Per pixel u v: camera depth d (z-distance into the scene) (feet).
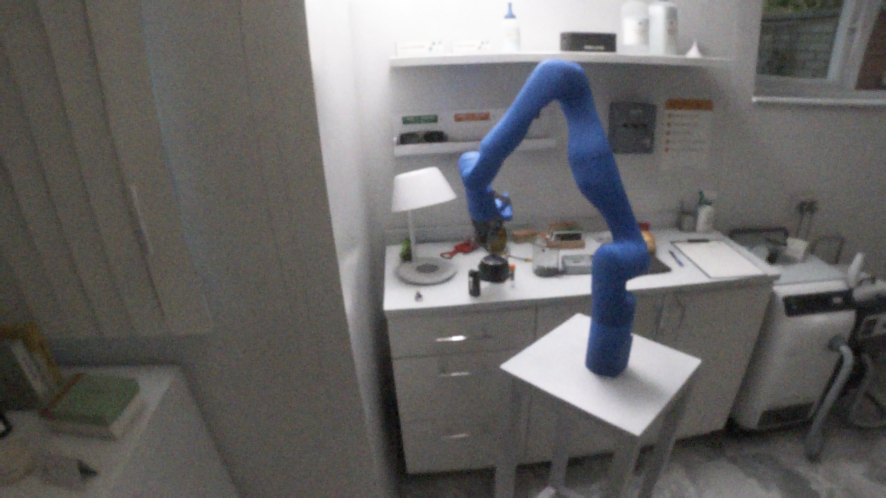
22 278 2.731
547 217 6.027
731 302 4.920
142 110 2.373
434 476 6.004
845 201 6.235
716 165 5.858
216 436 3.653
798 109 5.561
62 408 2.485
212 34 2.378
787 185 6.052
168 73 2.445
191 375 3.363
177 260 2.780
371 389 4.315
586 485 5.670
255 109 2.581
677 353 3.606
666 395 3.168
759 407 5.543
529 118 3.278
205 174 2.725
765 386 5.400
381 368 5.686
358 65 5.073
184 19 2.323
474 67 5.169
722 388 5.515
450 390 5.128
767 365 5.296
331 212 2.931
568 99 3.199
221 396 3.465
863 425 5.836
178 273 2.817
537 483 5.781
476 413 5.309
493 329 4.812
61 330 2.940
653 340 4.867
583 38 4.632
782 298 5.083
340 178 3.459
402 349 4.843
